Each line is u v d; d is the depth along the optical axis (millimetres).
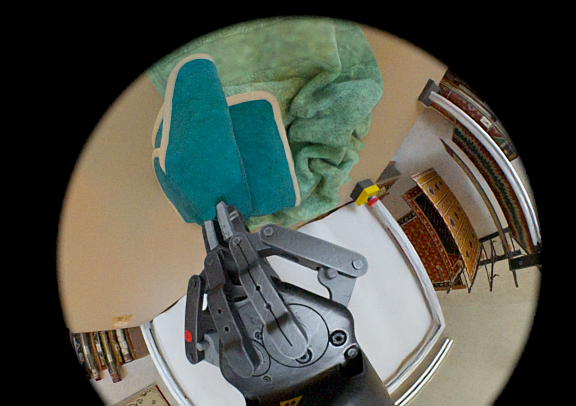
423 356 256
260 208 115
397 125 135
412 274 397
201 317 55
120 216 51
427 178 688
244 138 72
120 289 96
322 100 63
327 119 73
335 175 133
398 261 406
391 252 413
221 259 62
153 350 226
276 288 53
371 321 340
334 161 122
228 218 71
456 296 1049
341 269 53
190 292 56
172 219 117
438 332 276
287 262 377
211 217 68
